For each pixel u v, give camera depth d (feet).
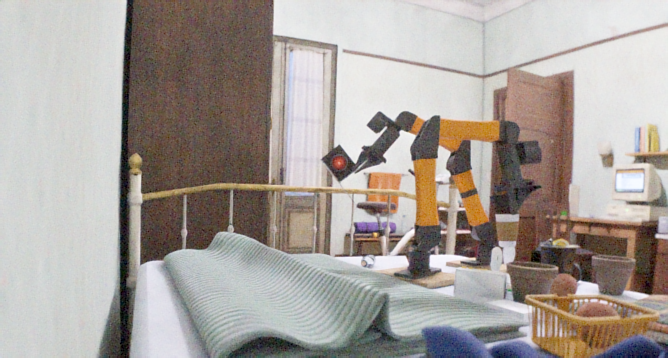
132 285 4.605
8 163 0.845
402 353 1.990
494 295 2.913
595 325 1.844
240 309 2.092
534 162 3.731
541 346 2.017
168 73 4.996
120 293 5.076
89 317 2.189
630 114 11.778
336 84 15.813
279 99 15.269
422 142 3.745
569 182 14.001
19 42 0.869
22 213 0.959
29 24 0.934
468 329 2.173
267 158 5.466
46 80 1.148
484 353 1.334
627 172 10.783
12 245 0.882
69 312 1.592
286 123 15.417
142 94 4.919
